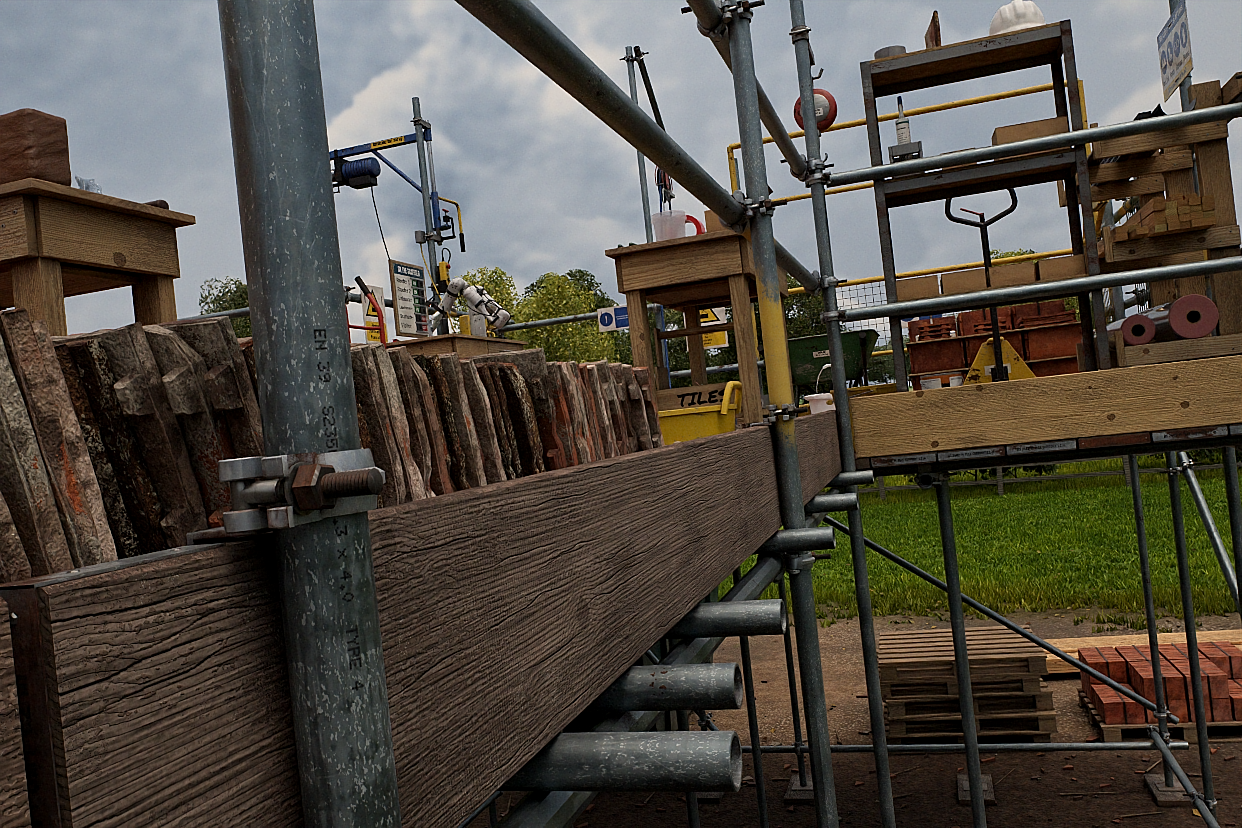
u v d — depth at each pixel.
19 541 0.426
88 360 0.537
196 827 0.445
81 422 0.538
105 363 0.545
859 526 3.568
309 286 0.498
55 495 0.450
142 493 0.560
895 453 3.568
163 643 0.438
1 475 0.436
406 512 0.649
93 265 1.859
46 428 0.447
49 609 0.385
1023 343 5.353
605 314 7.190
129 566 0.432
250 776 0.482
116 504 0.554
